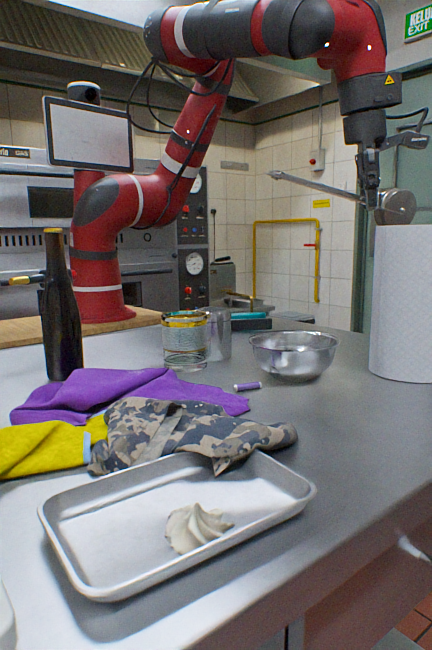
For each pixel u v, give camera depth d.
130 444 0.434
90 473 0.428
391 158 2.870
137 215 1.176
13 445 0.427
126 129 1.241
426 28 2.478
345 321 3.234
